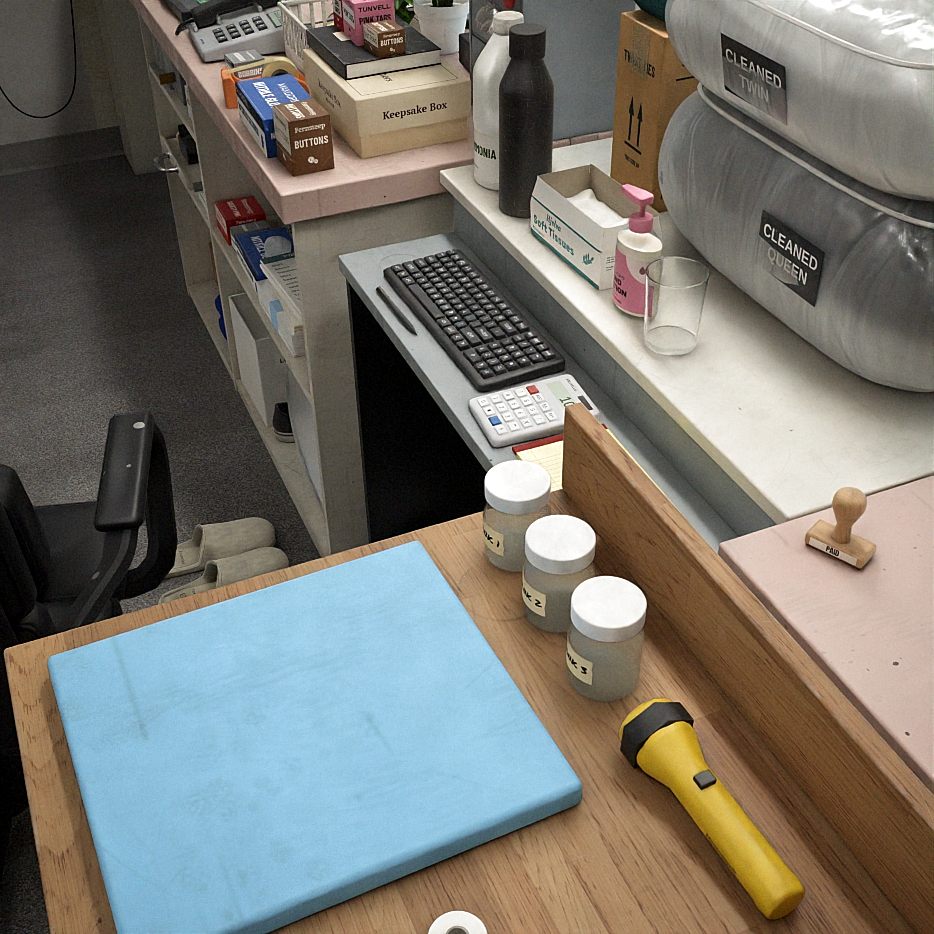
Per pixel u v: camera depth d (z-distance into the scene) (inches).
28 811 78.35
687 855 34.13
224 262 108.30
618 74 68.96
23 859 75.49
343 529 91.12
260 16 94.35
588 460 44.19
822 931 32.20
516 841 34.59
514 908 32.90
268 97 78.70
